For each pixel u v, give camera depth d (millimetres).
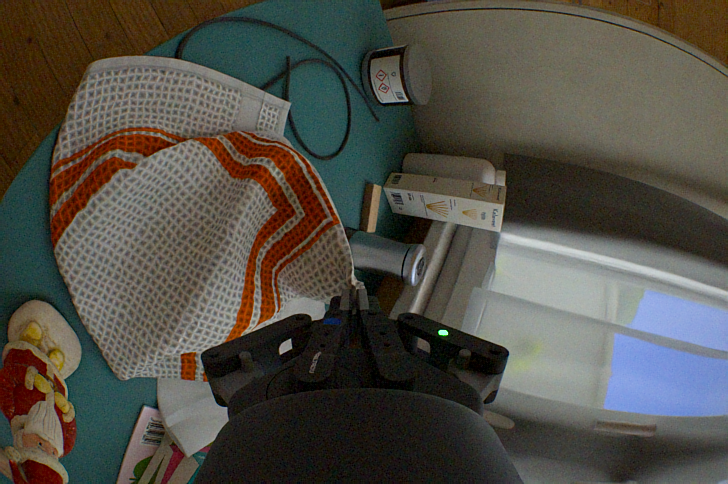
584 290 336
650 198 274
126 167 107
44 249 81
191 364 172
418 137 602
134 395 144
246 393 68
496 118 453
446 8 319
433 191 394
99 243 110
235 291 179
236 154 191
